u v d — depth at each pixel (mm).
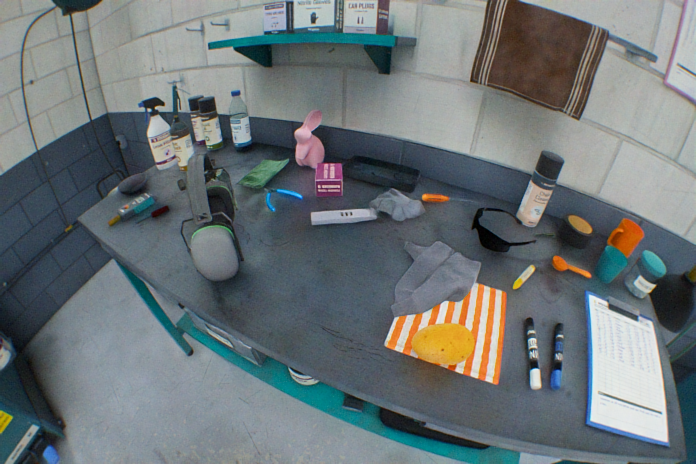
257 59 745
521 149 677
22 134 827
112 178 1552
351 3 502
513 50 477
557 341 416
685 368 750
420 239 627
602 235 682
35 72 763
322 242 606
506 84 532
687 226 514
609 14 361
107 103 1288
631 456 243
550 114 586
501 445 379
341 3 546
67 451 696
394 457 972
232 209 599
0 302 780
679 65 320
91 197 1426
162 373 1151
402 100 734
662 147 462
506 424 327
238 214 670
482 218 701
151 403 1022
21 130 813
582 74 434
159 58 935
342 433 1048
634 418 286
